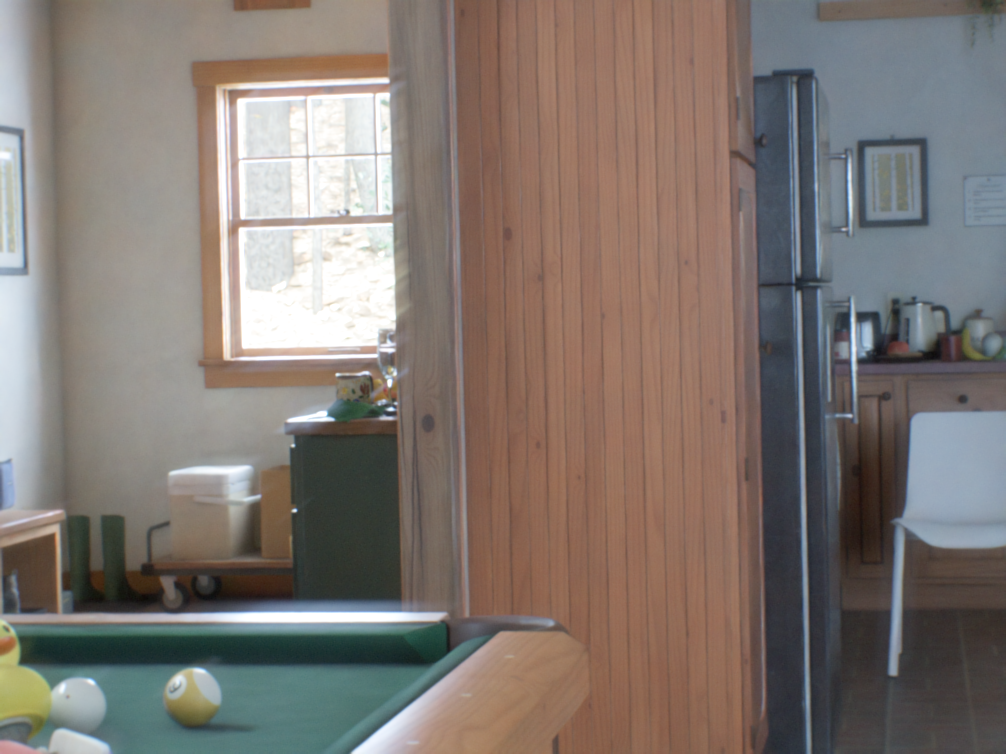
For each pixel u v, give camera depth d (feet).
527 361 17.445
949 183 31.050
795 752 19.221
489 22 17.420
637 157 17.273
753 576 17.912
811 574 19.162
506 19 17.399
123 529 31.704
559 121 17.357
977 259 31.019
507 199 17.435
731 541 17.250
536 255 17.412
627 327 17.319
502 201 17.452
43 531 28.608
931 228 31.103
